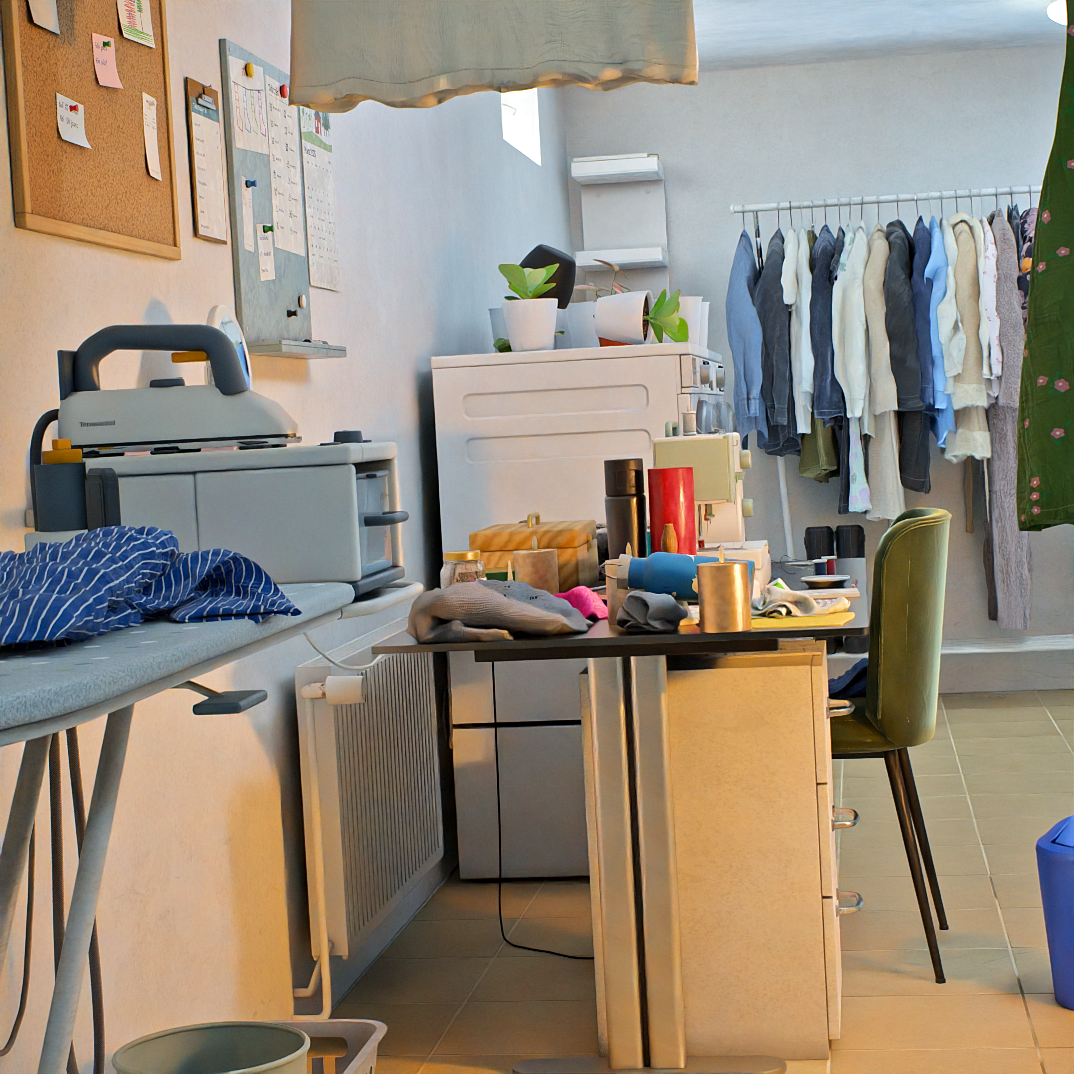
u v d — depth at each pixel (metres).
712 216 7.930
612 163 7.690
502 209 6.466
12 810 1.928
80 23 2.919
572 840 5.050
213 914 3.359
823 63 7.841
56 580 1.711
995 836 5.314
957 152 7.793
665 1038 3.512
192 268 3.405
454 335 5.599
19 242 2.702
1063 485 2.600
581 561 4.265
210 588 1.952
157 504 2.326
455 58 2.807
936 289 7.280
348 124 4.517
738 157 7.904
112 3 3.051
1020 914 4.504
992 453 7.374
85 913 1.856
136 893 3.016
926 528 3.978
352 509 2.298
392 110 4.962
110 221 3.001
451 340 5.555
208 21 3.552
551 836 5.056
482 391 5.016
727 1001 3.595
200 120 3.452
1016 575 7.327
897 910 4.600
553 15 2.777
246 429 2.439
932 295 7.288
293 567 2.309
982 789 5.958
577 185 7.993
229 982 3.425
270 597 1.927
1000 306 7.212
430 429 5.230
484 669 5.055
